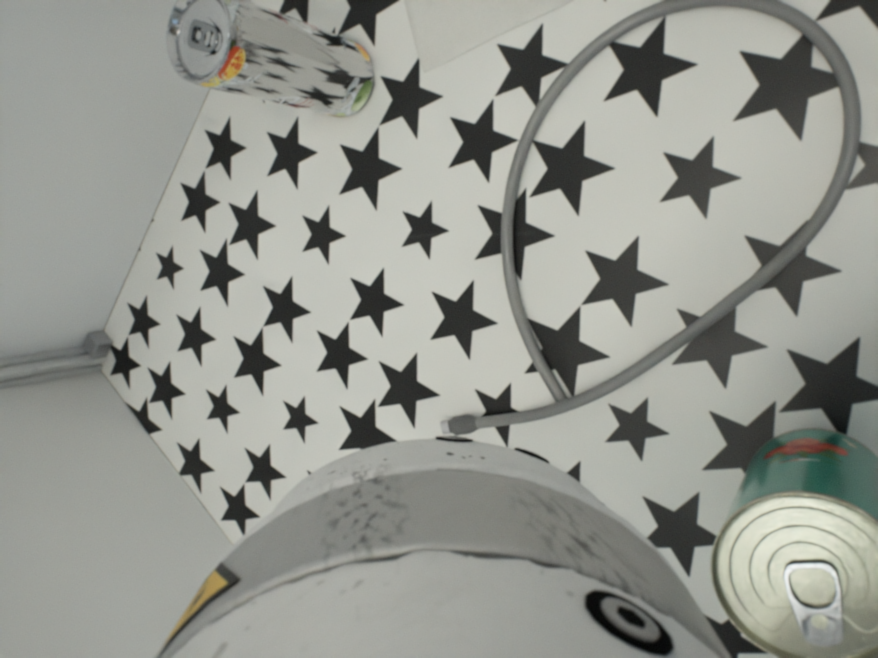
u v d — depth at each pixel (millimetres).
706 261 381
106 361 678
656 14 371
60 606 489
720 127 368
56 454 583
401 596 58
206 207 578
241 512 604
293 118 518
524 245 435
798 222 355
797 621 278
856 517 264
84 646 478
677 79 376
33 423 593
